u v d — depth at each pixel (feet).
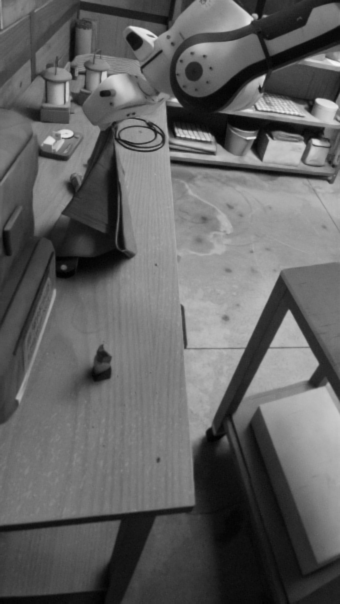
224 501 3.487
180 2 6.605
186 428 1.757
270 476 3.131
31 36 4.649
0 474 1.482
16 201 1.417
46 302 1.793
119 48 8.422
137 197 3.234
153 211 3.115
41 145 3.432
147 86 2.006
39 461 1.541
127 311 2.241
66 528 2.735
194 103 1.431
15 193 1.393
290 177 9.205
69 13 6.867
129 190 3.296
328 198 8.706
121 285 2.398
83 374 1.873
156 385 1.900
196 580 3.012
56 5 5.812
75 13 7.535
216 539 3.251
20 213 1.407
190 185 8.006
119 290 2.361
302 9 1.284
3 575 2.464
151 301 2.340
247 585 3.044
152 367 1.977
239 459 3.252
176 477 1.588
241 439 3.360
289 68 9.215
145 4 7.998
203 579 3.025
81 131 4.025
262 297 5.732
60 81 3.845
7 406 1.450
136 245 2.595
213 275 5.924
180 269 5.892
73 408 1.733
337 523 2.735
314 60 7.686
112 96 1.699
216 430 3.702
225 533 3.297
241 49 1.343
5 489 1.447
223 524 3.346
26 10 4.299
